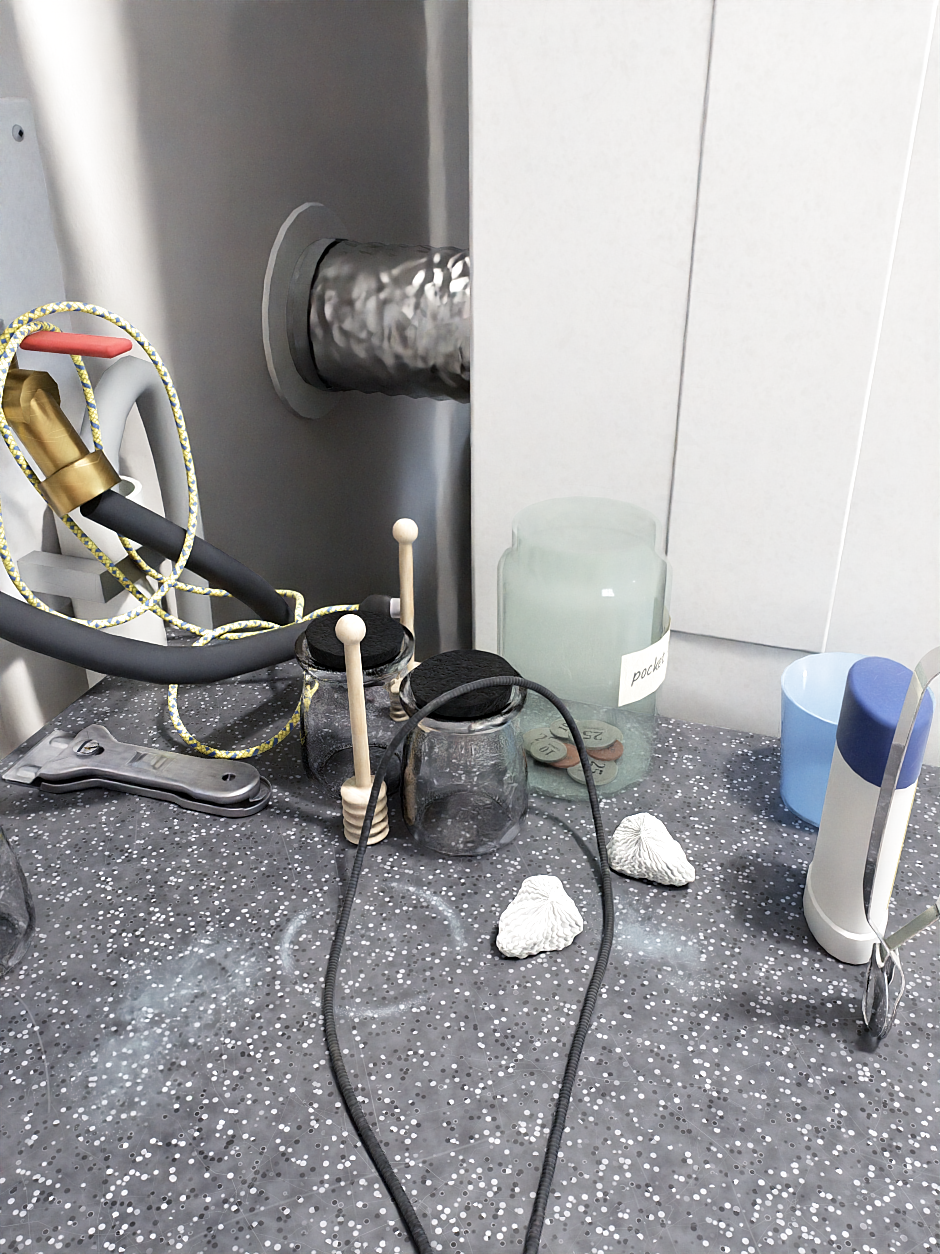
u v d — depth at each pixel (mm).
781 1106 371
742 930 443
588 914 451
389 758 448
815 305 476
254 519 849
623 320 507
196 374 743
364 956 432
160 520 527
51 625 439
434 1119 367
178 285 708
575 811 511
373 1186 346
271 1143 360
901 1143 359
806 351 486
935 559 510
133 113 640
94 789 527
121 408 588
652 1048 392
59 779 522
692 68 450
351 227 926
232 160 744
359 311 814
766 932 442
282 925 447
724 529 537
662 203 478
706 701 586
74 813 511
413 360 816
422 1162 353
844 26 425
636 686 489
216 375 767
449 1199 342
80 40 590
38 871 476
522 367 534
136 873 475
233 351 783
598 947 435
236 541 829
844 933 422
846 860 410
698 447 522
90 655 448
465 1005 410
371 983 419
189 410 742
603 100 467
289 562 916
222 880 470
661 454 531
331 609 576
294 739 563
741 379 501
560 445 547
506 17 465
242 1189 345
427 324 800
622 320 508
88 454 491
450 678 463
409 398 1106
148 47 643
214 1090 378
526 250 508
